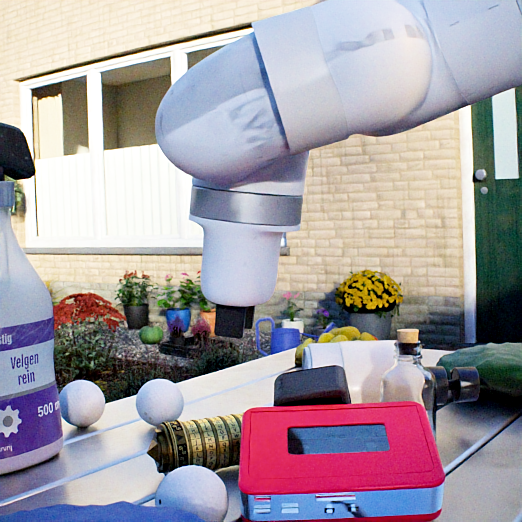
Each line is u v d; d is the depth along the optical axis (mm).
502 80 430
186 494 413
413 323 4902
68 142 8751
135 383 3165
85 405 651
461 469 523
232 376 863
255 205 487
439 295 4779
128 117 9243
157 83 8916
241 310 516
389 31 397
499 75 426
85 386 660
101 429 661
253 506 425
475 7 411
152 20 6051
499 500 461
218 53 438
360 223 5076
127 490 509
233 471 543
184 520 351
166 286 6176
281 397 502
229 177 461
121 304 6271
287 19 414
